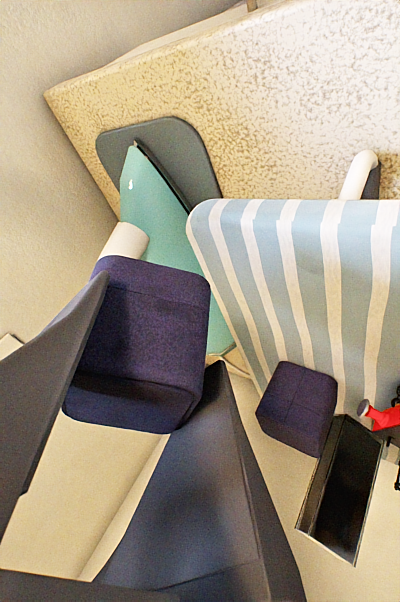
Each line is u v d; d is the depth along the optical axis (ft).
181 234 1.110
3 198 1.111
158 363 0.331
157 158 1.036
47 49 1.138
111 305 0.360
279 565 0.294
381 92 0.624
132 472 1.954
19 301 1.219
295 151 0.802
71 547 1.662
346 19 0.571
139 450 1.970
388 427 0.628
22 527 1.407
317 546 1.503
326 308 0.622
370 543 1.450
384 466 1.625
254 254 0.611
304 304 0.648
